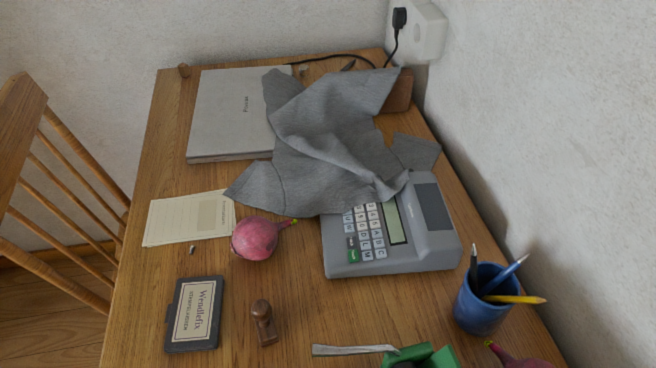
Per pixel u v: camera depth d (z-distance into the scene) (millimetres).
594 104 462
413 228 639
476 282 539
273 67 1038
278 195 738
